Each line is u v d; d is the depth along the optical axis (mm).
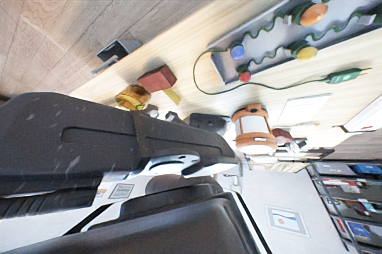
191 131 138
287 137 428
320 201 2217
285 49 193
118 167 63
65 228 2235
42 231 2000
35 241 1925
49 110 65
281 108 344
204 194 65
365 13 152
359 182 1928
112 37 772
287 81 261
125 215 55
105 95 401
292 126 423
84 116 74
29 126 54
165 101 387
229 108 376
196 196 61
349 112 322
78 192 54
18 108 57
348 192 2153
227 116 416
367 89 253
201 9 173
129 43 664
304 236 2011
